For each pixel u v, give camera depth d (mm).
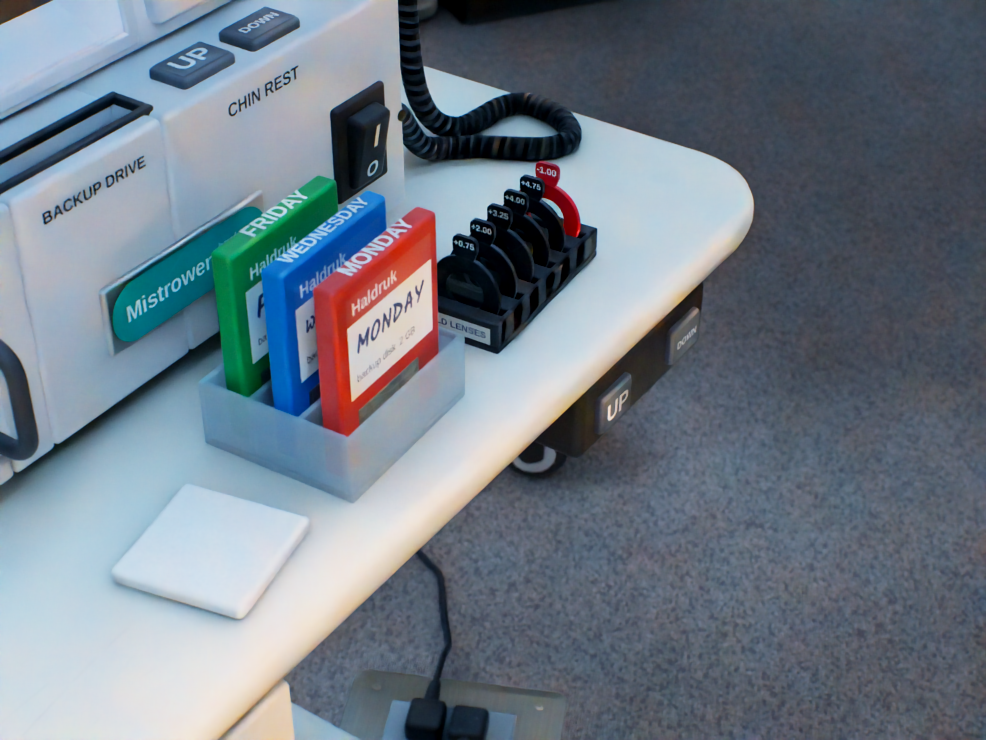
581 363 799
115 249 710
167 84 731
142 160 705
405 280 710
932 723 1537
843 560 1713
